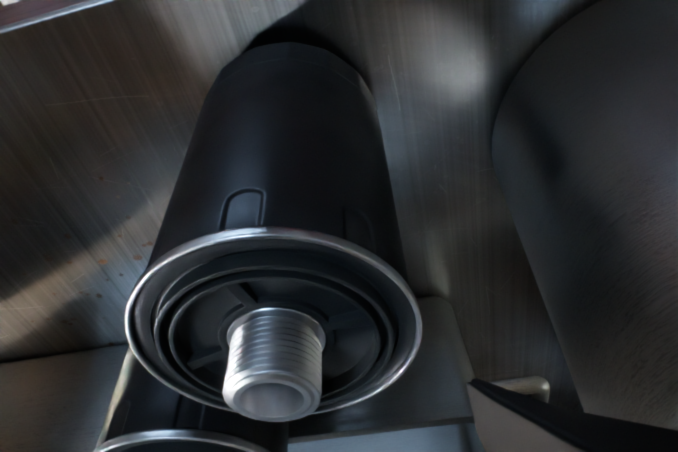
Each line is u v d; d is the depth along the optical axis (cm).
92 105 22.0
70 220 26.4
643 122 14.0
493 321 32.6
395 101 22.0
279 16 19.6
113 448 17.9
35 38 20.0
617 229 13.3
